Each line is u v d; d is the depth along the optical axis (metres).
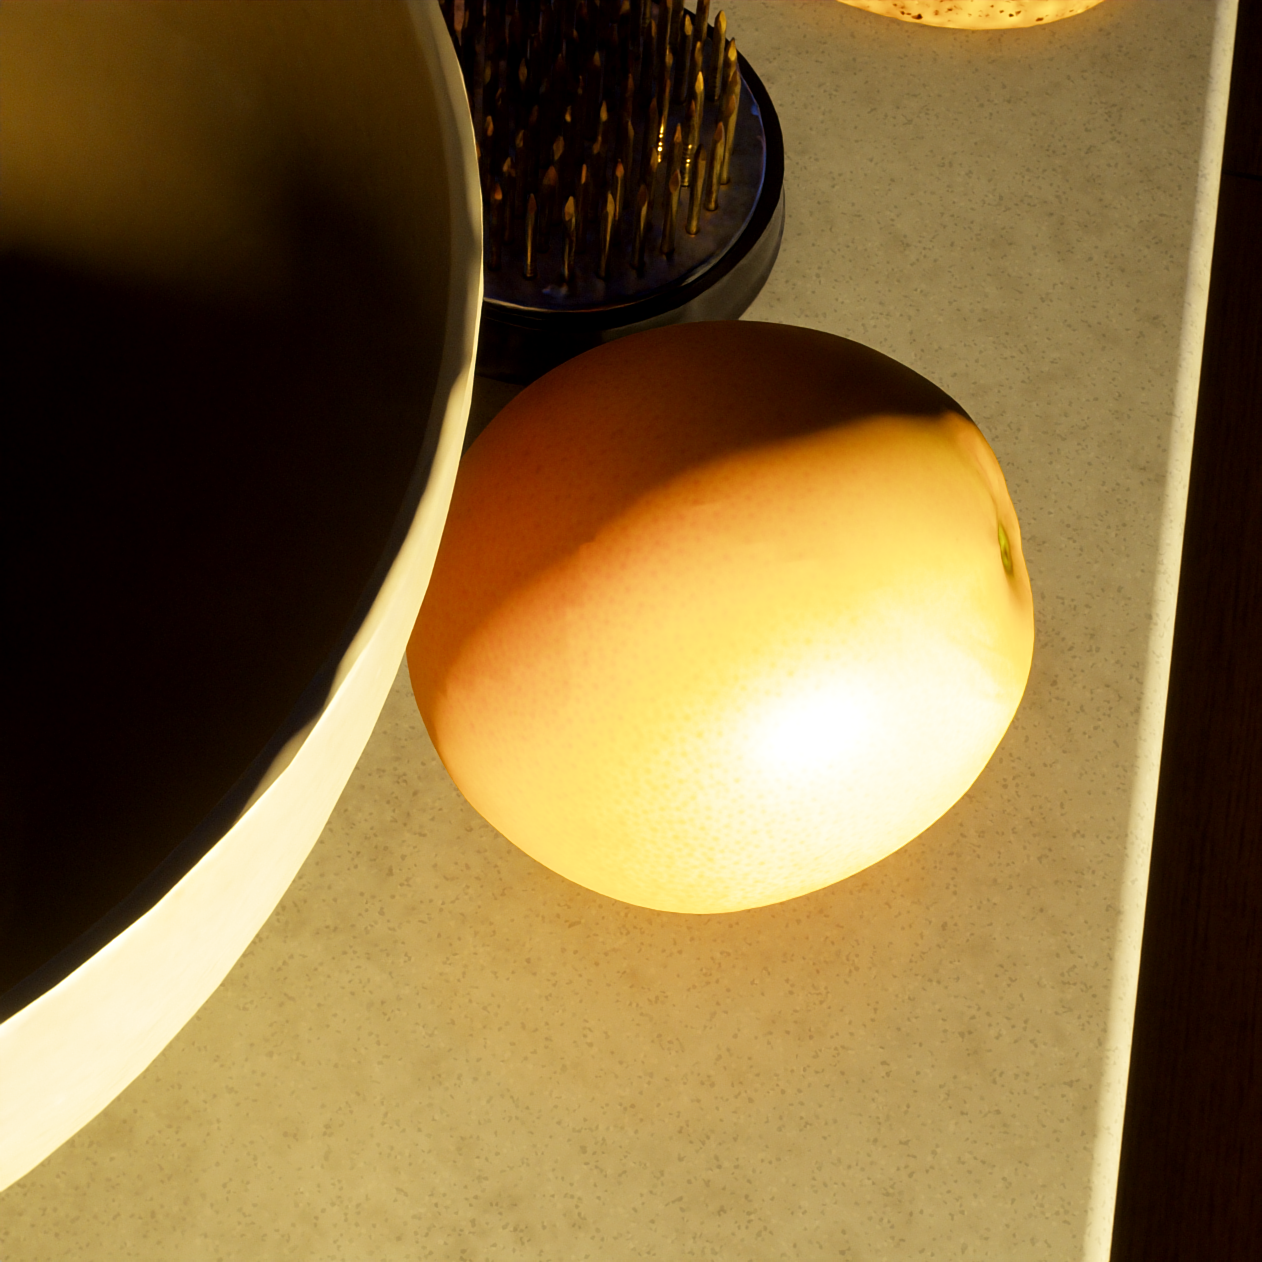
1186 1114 1.216
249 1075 0.341
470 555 0.319
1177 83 0.427
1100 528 0.388
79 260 0.337
